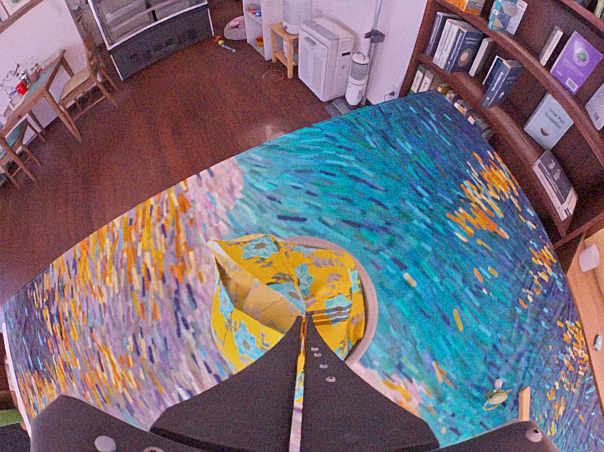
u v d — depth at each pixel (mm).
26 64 995
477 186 445
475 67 661
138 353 324
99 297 355
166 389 305
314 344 124
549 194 505
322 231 407
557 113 451
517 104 656
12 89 894
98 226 1300
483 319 344
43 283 353
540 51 420
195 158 1473
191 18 1762
